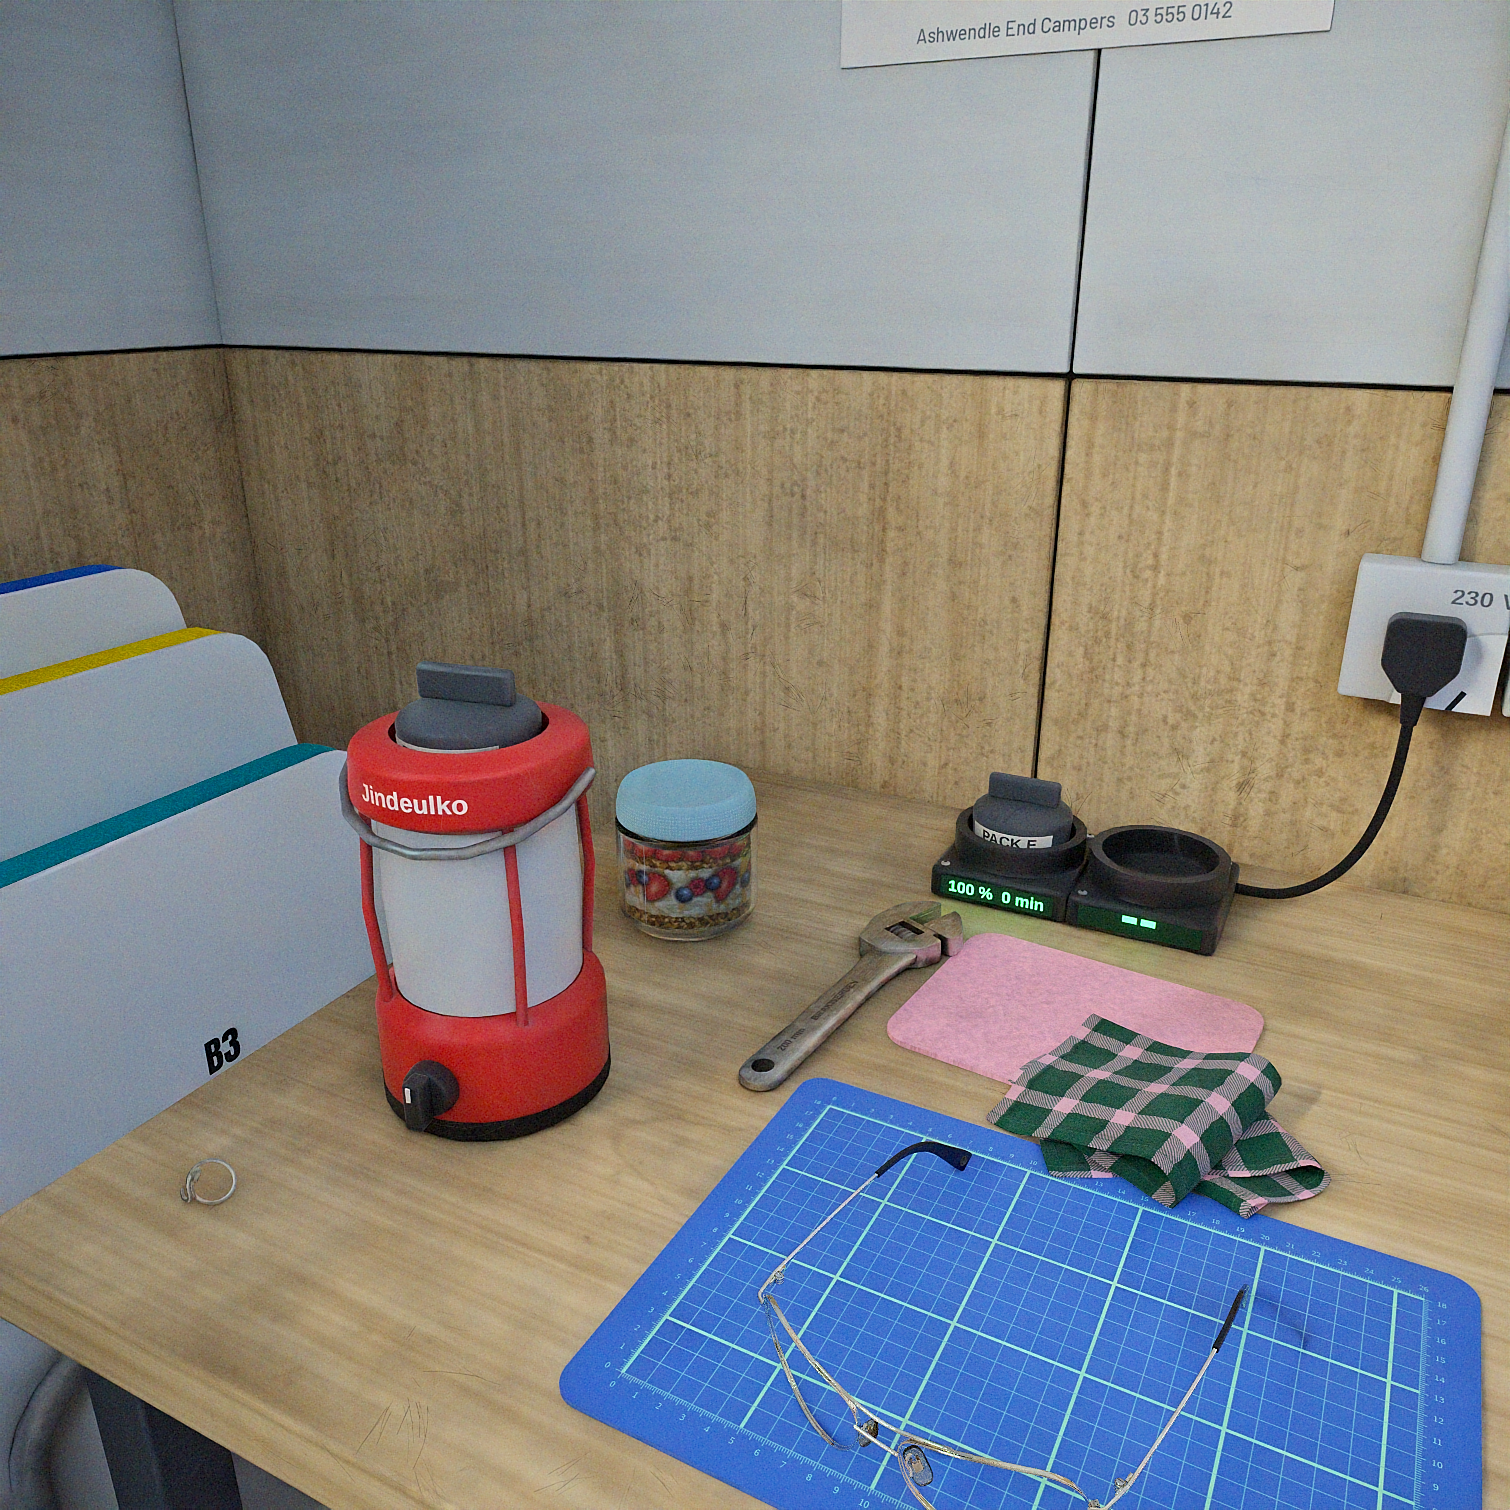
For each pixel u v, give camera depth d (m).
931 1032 0.666
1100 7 0.743
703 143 0.886
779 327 0.904
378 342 1.078
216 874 0.863
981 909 0.803
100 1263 0.514
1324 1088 0.626
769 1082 0.619
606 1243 0.525
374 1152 0.580
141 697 0.901
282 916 0.924
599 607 1.059
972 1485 0.417
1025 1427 0.438
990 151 0.799
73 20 0.995
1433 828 0.806
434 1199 0.550
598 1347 0.470
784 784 1.001
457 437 1.071
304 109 1.036
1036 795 0.813
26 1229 0.532
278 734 1.021
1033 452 0.848
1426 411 0.734
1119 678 0.870
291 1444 0.447
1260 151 0.731
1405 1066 0.644
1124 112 0.757
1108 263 0.788
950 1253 0.516
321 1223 0.536
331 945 0.975
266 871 0.903
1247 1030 0.668
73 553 1.071
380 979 0.585
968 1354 0.468
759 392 0.927
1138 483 0.823
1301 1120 0.602
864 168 0.839
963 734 0.940
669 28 0.871
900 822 0.931
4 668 0.910
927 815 0.943
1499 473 0.727
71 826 0.869
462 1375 0.462
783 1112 0.603
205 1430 0.475
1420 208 0.704
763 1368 0.461
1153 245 0.773
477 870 0.544
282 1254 0.519
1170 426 0.802
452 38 0.951
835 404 0.903
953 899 0.816
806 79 0.838
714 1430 0.437
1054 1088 0.609
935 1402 0.448
